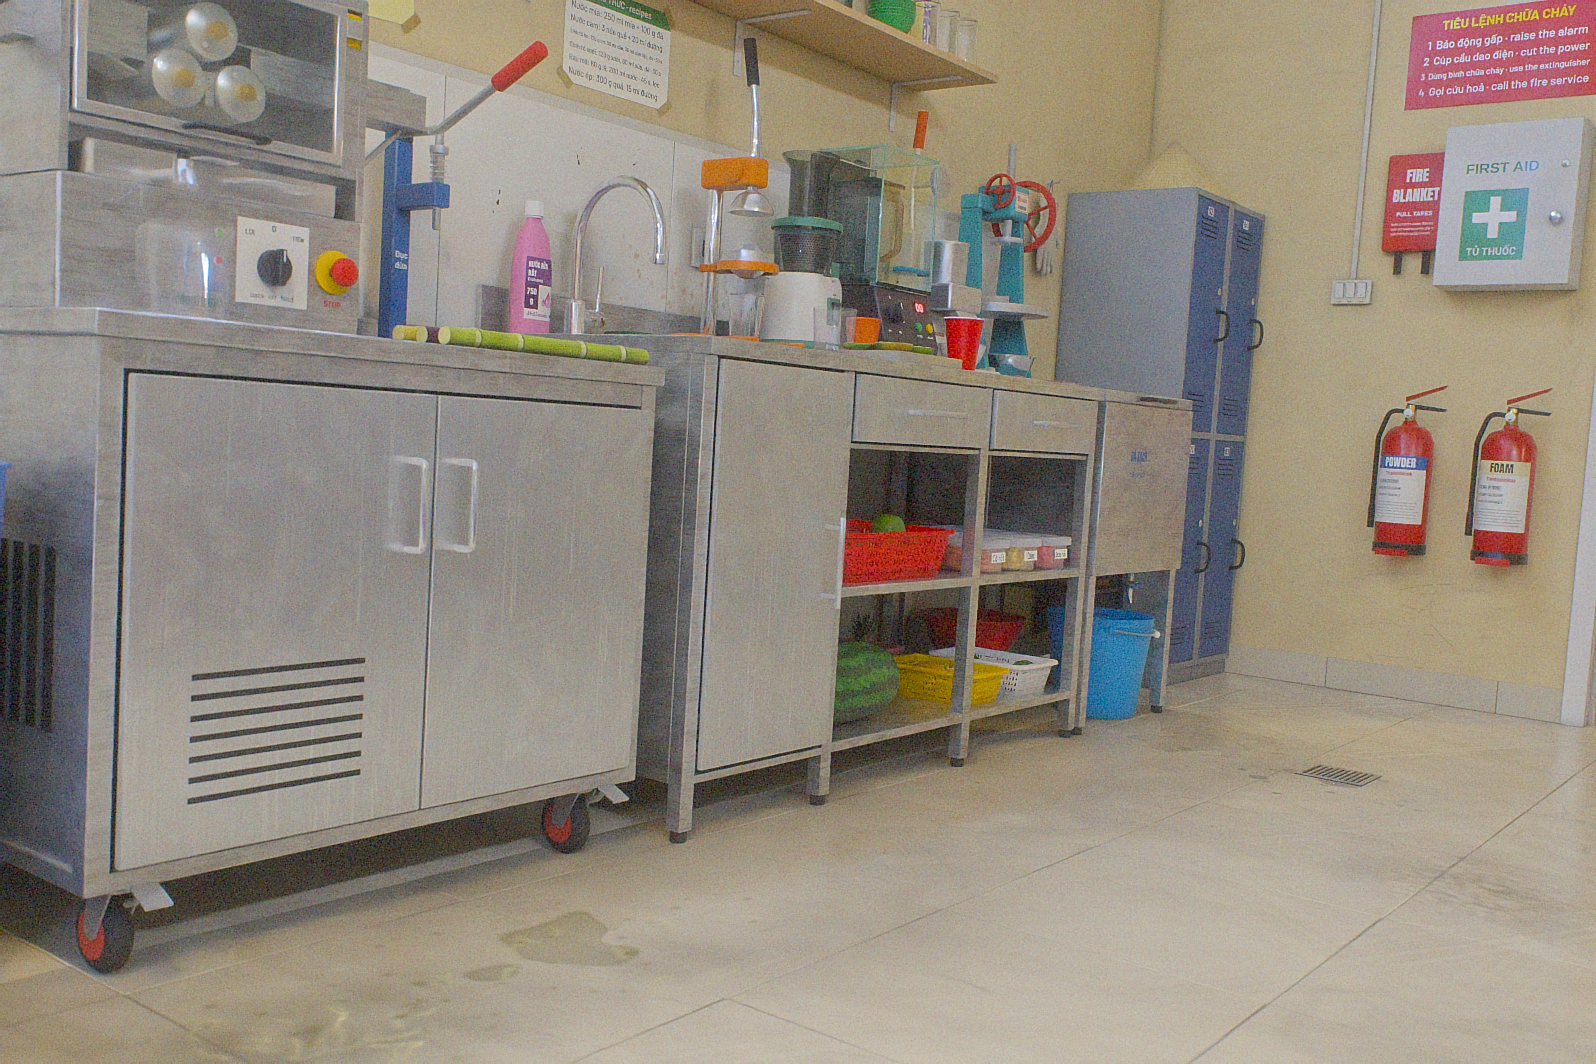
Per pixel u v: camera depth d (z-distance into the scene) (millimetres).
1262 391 4797
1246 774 3331
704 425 2447
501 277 2823
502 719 2149
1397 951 2180
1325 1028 1866
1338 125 4634
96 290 1787
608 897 2201
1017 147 4319
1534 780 3467
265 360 1817
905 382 2886
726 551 2503
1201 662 4699
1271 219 4768
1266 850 2694
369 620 1949
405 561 1986
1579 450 4241
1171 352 4387
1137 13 4843
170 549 1721
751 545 2555
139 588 1696
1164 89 4982
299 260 1998
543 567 2185
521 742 2182
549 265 2785
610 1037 1702
